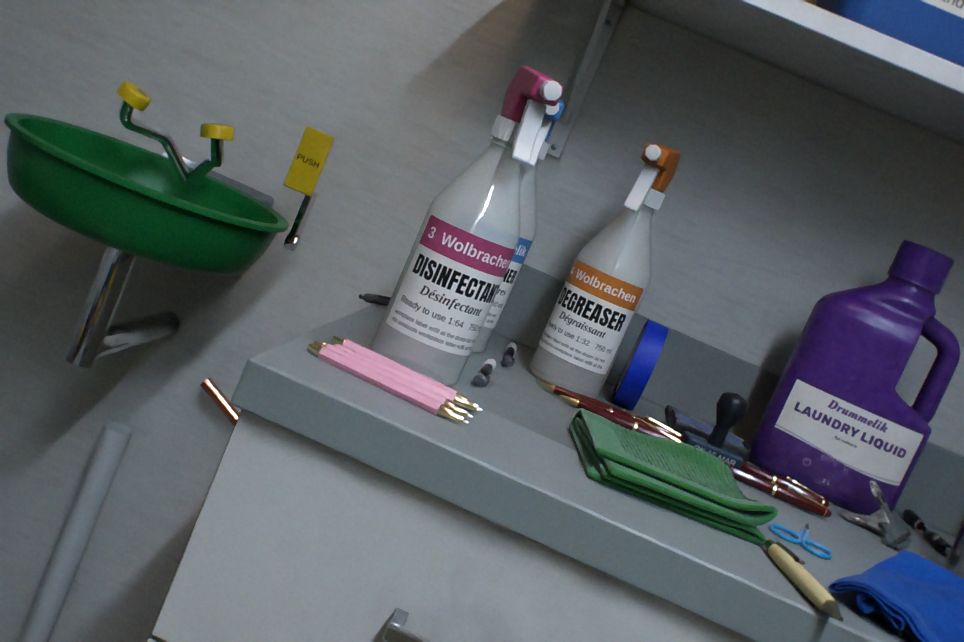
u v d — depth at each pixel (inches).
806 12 42.54
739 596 31.27
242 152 56.48
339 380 33.79
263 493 33.08
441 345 38.03
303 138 49.59
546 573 32.42
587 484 34.17
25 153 43.42
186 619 33.68
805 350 48.97
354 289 56.52
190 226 43.52
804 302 54.32
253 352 57.35
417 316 37.89
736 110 53.84
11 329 58.57
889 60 42.39
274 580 33.28
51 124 49.21
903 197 53.41
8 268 58.29
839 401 48.20
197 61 56.30
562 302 47.95
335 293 56.64
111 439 56.59
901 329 47.69
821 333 48.58
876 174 53.44
